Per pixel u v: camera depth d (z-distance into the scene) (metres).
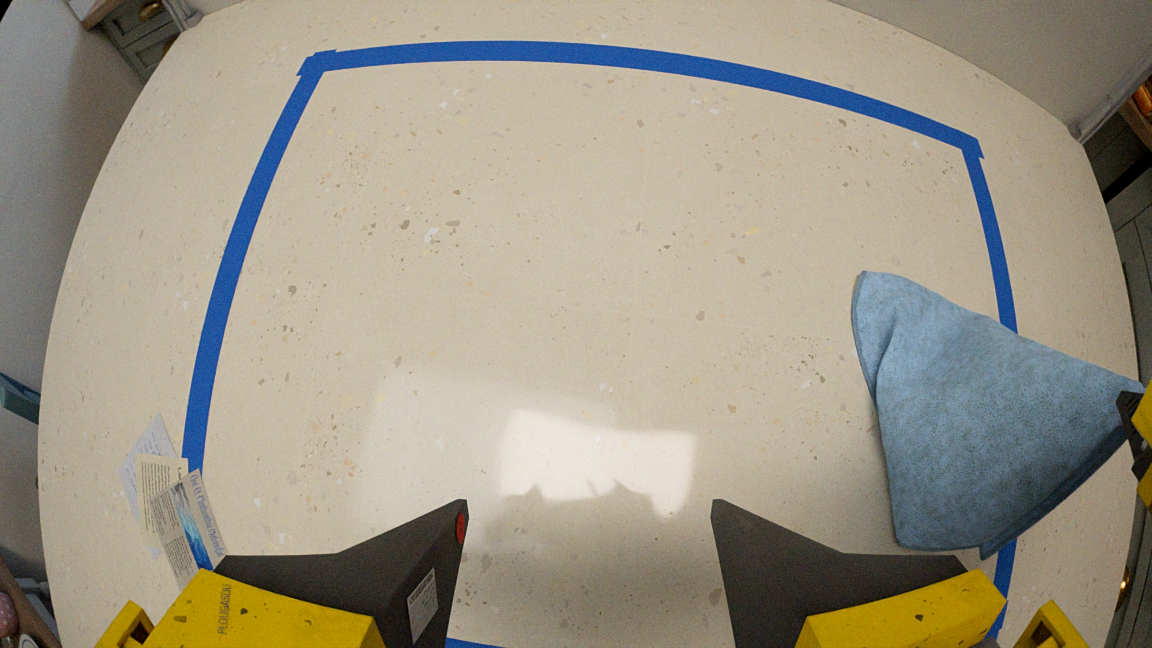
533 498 0.262
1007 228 0.325
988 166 0.343
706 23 0.364
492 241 0.301
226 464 0.256
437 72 0.340
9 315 0.351
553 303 0.292
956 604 0.054
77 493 0.231
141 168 0.321
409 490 0.260
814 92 0.347
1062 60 0.294
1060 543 0.248
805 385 0.283
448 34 0.353
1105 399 0.117
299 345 0.280
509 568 0.251
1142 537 0.328
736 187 0.317
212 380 0.270
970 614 0.051
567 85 0.337
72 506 0.226
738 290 0.297
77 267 0.291
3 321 0.330
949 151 0.342
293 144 0.322
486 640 0.238
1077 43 0.250
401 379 0.277
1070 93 0.332
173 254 0.295
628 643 0.240
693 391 0.280
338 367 0.277
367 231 0.302
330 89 0.337
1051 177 0.352
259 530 0.247
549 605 0.246
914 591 0.060
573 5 0.365
